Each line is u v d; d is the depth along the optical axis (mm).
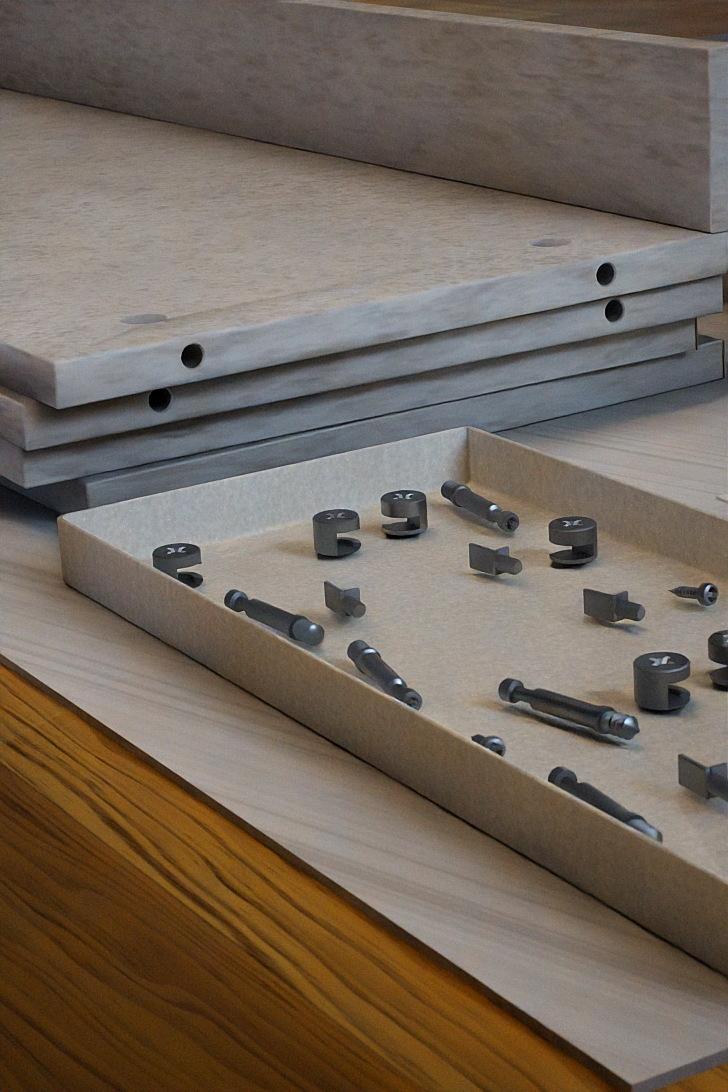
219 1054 515
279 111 1194
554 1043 511
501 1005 527
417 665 706
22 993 545
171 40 1270
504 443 847
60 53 1382
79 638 750
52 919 579
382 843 600
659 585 759
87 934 570
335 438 898
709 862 576
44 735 686
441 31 1065
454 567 786
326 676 655
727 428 925
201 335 836
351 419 902
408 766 627
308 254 950
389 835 605
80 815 634
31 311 883
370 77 1120
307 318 857
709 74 925
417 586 771
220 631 705
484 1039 515
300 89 1173
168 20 1268
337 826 611
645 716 661
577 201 1009
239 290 896
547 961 539
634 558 784
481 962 540
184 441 870
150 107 1305
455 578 776
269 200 1063
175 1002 538
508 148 1041
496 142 1048
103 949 563
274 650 678
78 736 684
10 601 786
